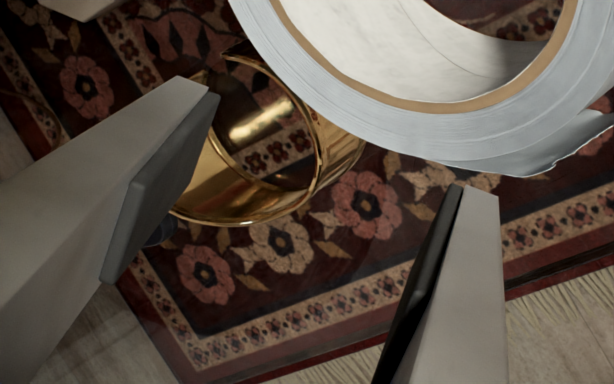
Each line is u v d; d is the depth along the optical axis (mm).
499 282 165
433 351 144
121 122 170
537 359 1427
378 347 1543
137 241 172
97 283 169
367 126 347
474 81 342
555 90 313
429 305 157
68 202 147
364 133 348
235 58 383
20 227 139
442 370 141
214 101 188
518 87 318
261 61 382
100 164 158
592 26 301
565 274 1356
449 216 180
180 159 178
